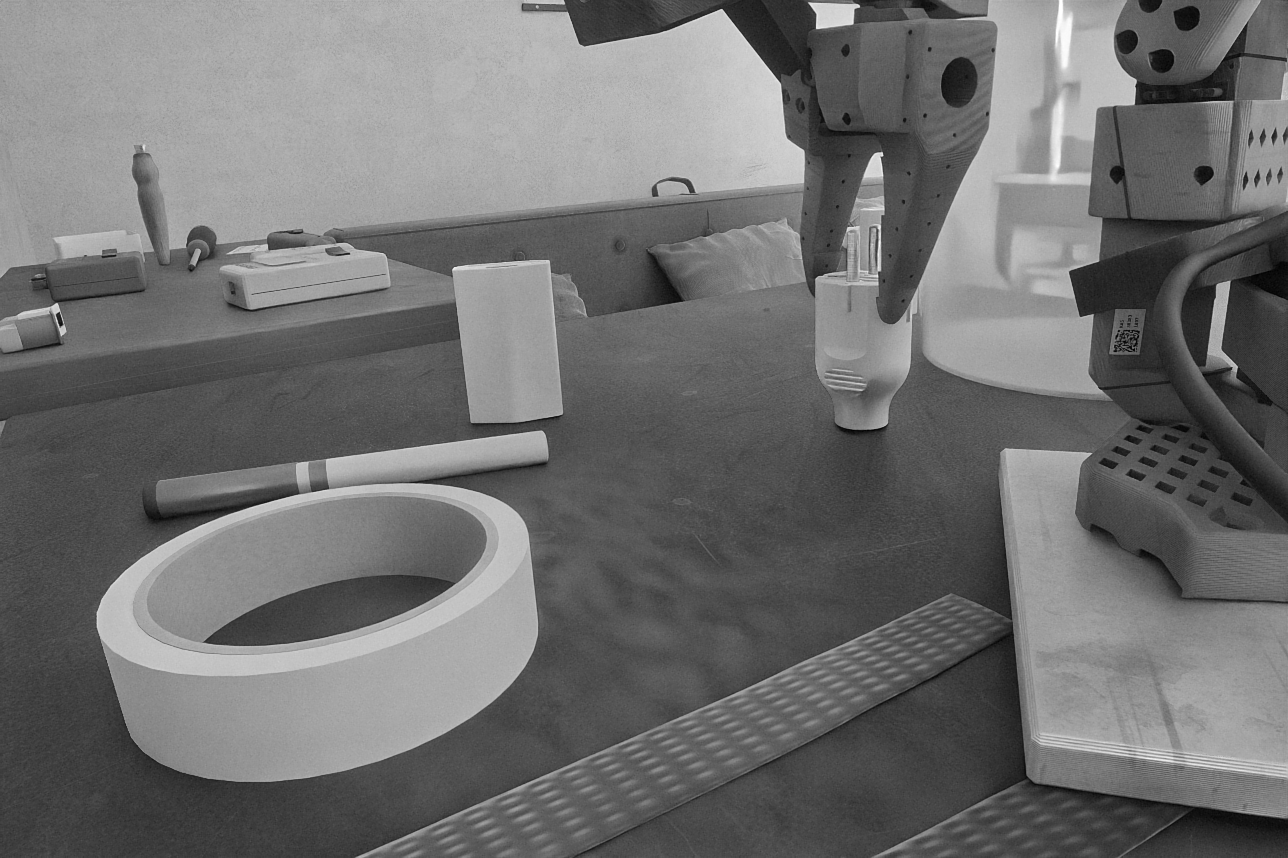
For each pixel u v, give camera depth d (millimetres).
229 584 228
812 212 340
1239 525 191
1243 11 193
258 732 166
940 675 190
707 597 229
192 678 163
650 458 330
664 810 156
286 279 607
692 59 2331
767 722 176
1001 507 271
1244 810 142
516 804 157
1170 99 220
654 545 260
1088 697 159
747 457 325
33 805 165
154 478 339
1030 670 169
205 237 954
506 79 2087
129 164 1733
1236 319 223
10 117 1613
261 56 1808
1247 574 184
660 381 433
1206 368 240
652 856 147
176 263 933
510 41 2070
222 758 168
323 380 473
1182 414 238
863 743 171
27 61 1606
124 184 1737
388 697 171
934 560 241
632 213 2121
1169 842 142
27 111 1625
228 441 379
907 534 257
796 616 217
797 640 207
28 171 1648
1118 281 230
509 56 2077
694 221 2215
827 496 287
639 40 2239
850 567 240
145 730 175
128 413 432
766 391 406
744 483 301
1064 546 216
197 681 163
